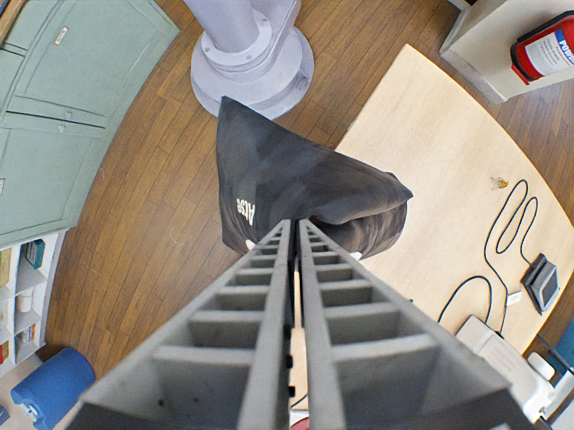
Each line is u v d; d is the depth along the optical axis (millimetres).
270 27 710
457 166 487
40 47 528
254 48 723
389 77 472
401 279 526
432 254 515
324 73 1167
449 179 492
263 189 158
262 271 63
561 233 484
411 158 492
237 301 52
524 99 1089
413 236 513
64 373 1244
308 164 175
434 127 480
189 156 1257
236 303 52
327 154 190
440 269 519
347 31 1126
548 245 492
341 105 1185
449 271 518
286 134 204
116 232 1336
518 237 496
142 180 1287
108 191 1307
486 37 761
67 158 1012
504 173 480
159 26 1008
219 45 677
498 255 506
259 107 952
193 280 1343
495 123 466
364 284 51
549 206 478
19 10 342
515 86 870
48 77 651
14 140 649
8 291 995
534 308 517
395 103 479
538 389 253
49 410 954
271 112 996
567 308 1240
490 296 512
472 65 998
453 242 509
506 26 618
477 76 1024
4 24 330
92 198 1319
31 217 936
